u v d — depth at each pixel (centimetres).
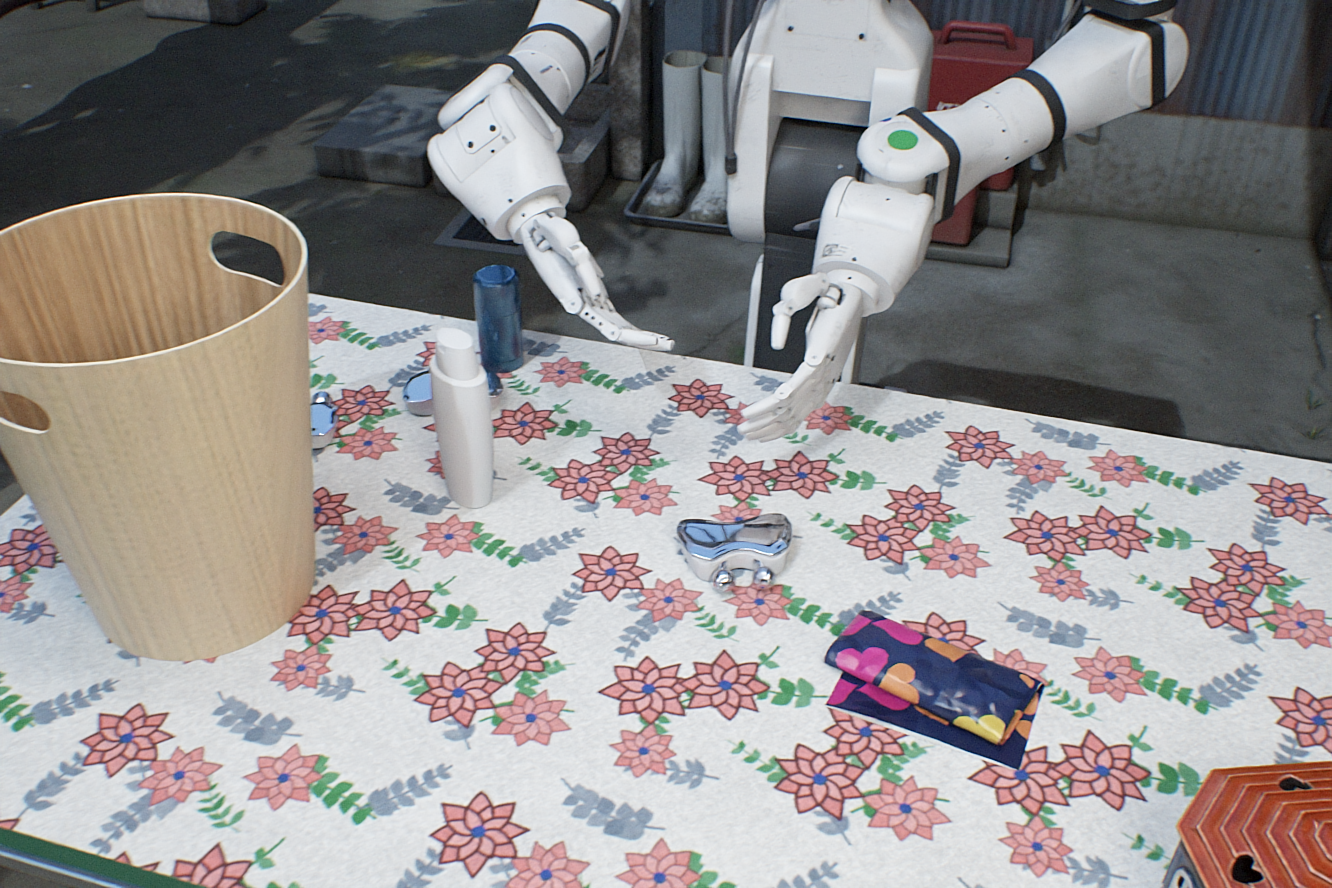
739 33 347.7
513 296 132.6
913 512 118.7
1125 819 91.1
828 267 121.6
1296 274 325.2
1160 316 308.2
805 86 138.5
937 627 106.6
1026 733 97.3
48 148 384.6
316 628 106.1
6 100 415.1
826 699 100.1
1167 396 280.5
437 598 109.1
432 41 462.1
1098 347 296.7
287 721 98.1
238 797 92.3
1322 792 77.7
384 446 126.6
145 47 455.7
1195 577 111.7
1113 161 341.9
